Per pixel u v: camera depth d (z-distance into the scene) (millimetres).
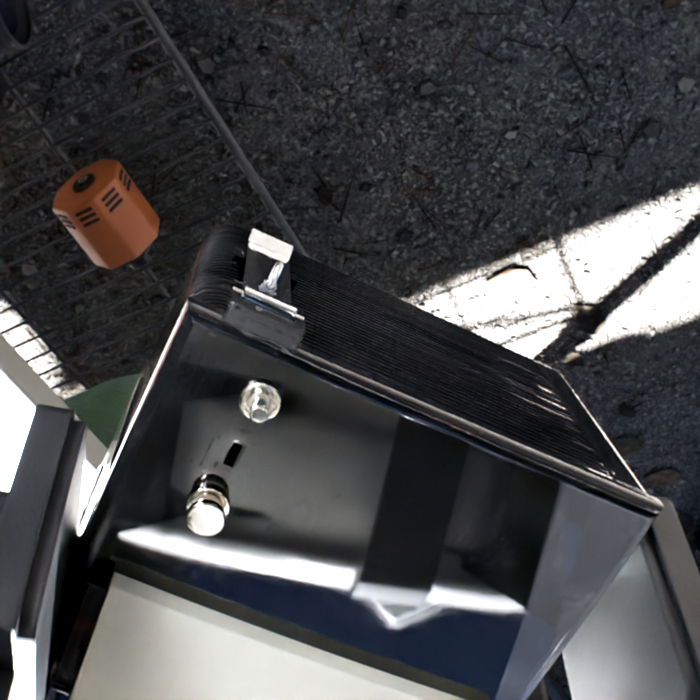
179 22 974
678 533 142
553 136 1085
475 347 174
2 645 106
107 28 973
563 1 981
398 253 1178
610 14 992
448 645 144
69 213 695
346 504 135
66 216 700
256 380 128
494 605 142
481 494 135
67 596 139
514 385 162
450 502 135
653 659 129
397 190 1121
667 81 1045
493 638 144
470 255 1185
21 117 1030
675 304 1252
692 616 128
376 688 142
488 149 1092
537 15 990
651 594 134
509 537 137
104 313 1210
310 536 136
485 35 1002
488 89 1043
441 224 1154
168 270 1174
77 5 954
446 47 1009
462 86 1040
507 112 1063
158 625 135
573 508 136
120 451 132
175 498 134
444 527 136
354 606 141
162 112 1039
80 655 129
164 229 1136
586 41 1011
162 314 1217
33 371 313
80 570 138
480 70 1028
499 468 133
